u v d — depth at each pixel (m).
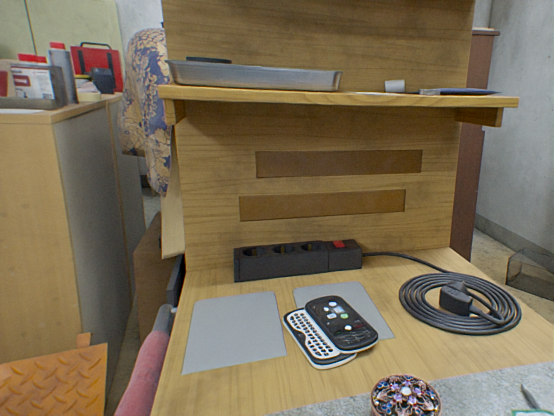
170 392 0.460
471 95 0.673
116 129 2.055
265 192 0.737
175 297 1.407
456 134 0.819
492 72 3.270
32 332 1.199
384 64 0.740
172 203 1.413
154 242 1.783
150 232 1.896
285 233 0.768
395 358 0.519
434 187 0.836
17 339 1.191
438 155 0.819
